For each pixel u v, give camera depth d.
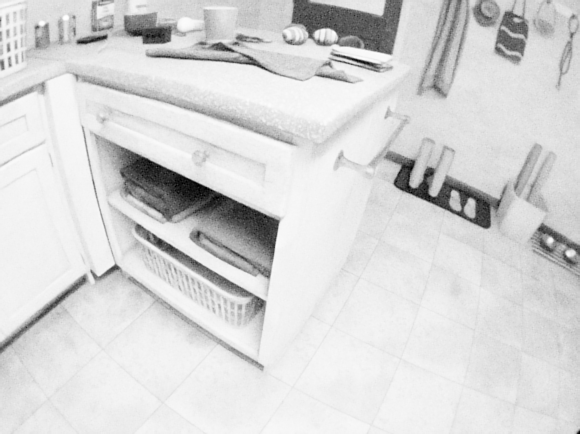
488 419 0.866
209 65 0.626
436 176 1.899
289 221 0.592
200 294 1.100
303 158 0.509
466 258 1.592
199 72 0.577
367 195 1.248
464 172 2.085
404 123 0.863
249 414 0.905
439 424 0.878
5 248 0.744
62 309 1.084
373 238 1.646
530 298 1.373
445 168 1.831
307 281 0.889
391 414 0.924
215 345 1.096
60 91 0.710
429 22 1.689
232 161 0.573
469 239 1.726
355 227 1.310
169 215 0.894
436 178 1.904
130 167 0.942
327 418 0.913
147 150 0.679
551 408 0.839
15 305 0.824
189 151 0.619
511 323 1.242
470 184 2.099
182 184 0.921
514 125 1.706
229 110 0.505
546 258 1.653
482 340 1.171
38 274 0.895
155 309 1.177
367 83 0.647
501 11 1.366
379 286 1.395
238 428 0.861
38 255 0.876
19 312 0.844
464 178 2.106
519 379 0.992
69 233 0.976
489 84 1.680
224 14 0.760
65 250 0.982
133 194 0.971
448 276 1.475
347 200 0.912
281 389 0.989
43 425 0.698
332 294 1.339
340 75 0.608
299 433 0.865
